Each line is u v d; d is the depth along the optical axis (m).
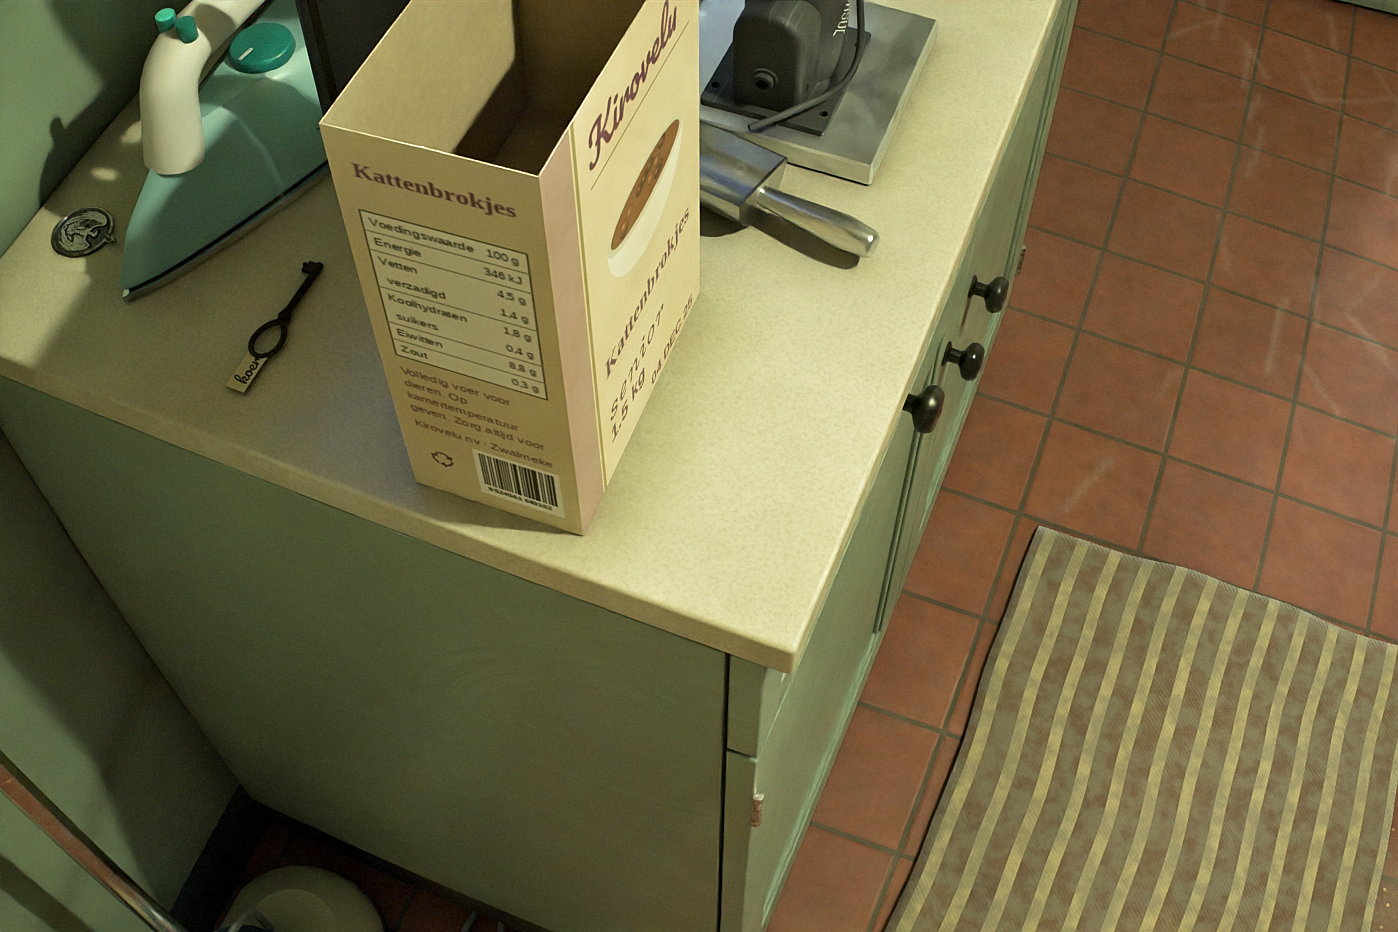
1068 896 1.520
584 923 1.354
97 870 1.022
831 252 0.877
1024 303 1.962
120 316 0.854
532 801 1.102
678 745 0.895
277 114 0.863
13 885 1.104
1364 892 1.508
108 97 0.938
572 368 0.670
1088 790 1.587
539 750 1.001
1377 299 1.976
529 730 0.976
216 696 1.231
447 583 0.834
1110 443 1.842
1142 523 1.779
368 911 1.432
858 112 0.918
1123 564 1.737
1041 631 1.690
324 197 0.903
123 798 1.247
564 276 0.620
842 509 0.782
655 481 0.792
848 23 0.964
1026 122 1.371
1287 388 1.890
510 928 1.512
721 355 0.836
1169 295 1.973
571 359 0.664
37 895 1.144
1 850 1.076
